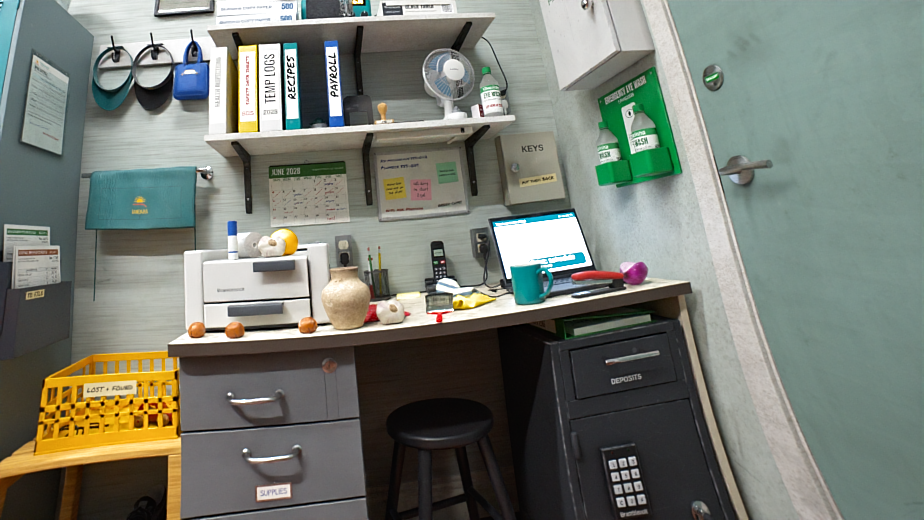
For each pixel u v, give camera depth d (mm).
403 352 1492
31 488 1167
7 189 1163
